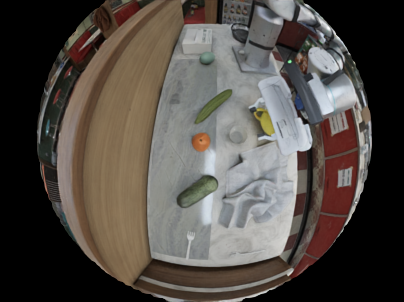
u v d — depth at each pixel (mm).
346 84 124
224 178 396
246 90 483
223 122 447
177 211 367
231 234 341
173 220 358
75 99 123
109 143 215
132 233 249
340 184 600
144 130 380
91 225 114
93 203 143
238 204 359
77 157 111
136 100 313
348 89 122
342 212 386
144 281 137
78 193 99
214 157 414
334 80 154
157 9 236
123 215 233
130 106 287
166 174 401
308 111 154
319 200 872
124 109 262
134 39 228
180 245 329
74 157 104
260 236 331
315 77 175
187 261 307
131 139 305
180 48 564
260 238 329
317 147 1101
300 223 1031
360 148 364
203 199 378
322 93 167
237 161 410
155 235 339
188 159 414
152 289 99
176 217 361
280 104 263
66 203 77
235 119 449
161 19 328
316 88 175
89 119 136
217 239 337
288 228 329
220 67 517
